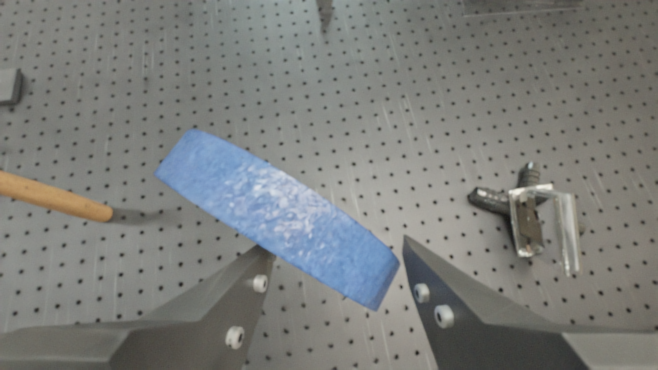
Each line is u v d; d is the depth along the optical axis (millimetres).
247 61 464
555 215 300
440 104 442
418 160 413
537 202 328
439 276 87
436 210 390
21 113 430
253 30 484
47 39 474
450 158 414
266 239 89
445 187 400
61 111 432
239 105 438
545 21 496
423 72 460
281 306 350
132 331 50
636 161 415
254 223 90
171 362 61
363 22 492
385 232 380
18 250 368
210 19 490
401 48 475
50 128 423
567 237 309
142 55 466
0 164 404
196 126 432
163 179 105
